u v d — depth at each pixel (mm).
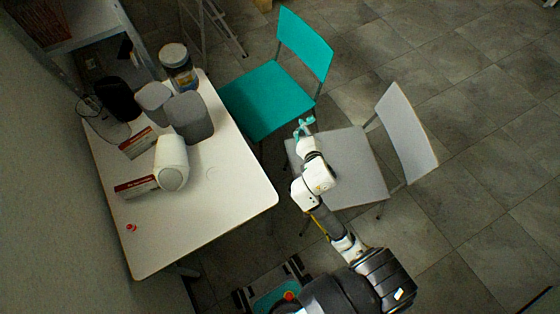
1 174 660
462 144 2015
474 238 1733
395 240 1733
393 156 1980
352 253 875
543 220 1776
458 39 2463
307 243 1731
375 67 2335
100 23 1270
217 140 1207
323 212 840
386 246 1718
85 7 1318
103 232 988
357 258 562
